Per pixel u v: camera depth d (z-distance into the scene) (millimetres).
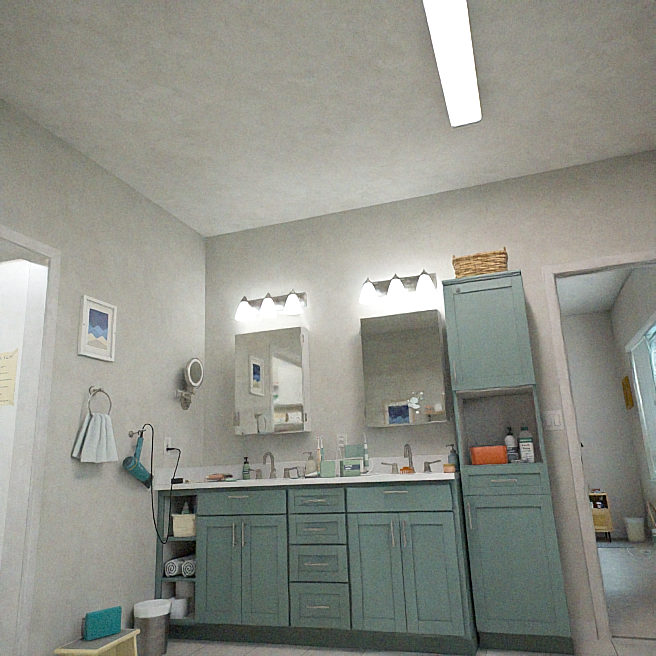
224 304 4245
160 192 3702
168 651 3131
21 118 2845
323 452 3631
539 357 3427
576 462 3227
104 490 3072
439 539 2894
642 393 6178
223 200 3846
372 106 2914
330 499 3124
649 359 5635
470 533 2986
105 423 3042
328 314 3947
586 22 2435
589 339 7272
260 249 4245
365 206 4028
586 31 2485
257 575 3168
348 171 3540
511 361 3111
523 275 3563
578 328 7343
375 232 3963
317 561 3075
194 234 4282
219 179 3568
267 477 3813
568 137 3287
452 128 3041
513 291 3181
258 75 2651
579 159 3536
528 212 3639
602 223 3476
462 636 2779
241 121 2990
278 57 2543
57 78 2624
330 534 3083
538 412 3021
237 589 3181
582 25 2450
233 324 4182
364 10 2307
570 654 2811
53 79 2630
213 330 4228
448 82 2671
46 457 2733
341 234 4048
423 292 3683
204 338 4237
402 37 2460
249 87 2730
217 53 2504
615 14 2401
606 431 6985
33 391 2741
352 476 3174
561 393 3329
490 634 2942
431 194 3886
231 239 4351
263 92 2770
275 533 3186
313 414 3824
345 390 3786
